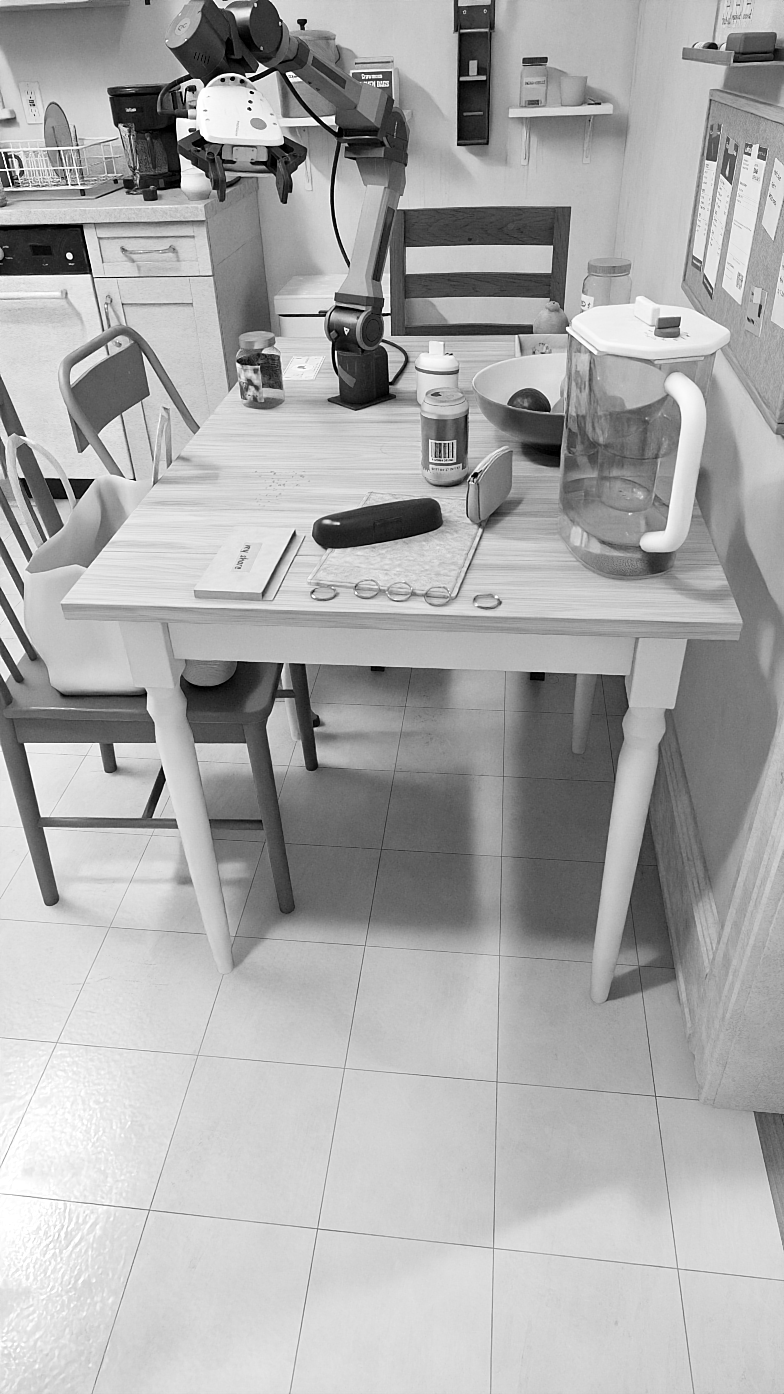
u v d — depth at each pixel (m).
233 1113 1.319
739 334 1.282
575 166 2.841
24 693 1.411
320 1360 1.068
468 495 1.121
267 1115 1.315
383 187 1.424
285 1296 1.124
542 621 0.979
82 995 1.494
